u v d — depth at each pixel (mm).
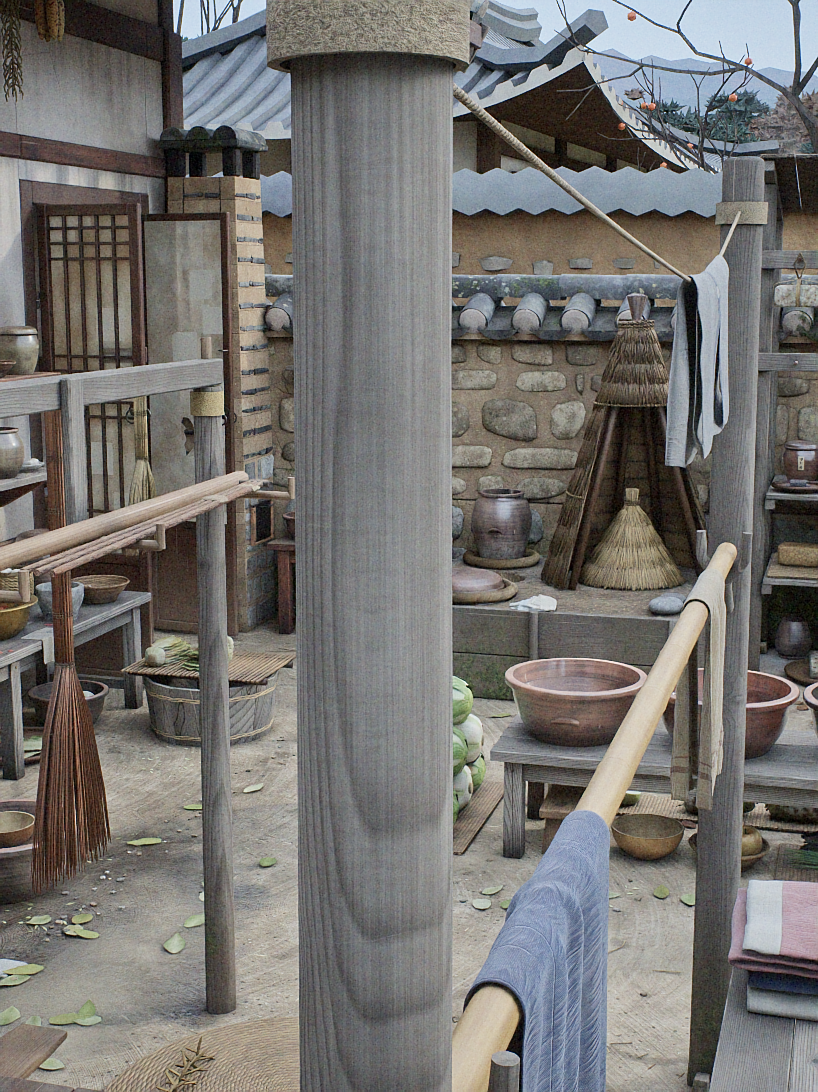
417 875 758
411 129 698
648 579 6370
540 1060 1174
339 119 692
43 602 5396
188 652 5704
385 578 726
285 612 7148
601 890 1355
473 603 6126
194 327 6874
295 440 744
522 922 1191
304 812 768
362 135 691
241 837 4569
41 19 5447
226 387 6859
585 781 4315
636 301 6334
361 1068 767
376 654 731
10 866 4011
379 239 699
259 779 5097
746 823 4659
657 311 6939
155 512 2855
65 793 2868
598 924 1341
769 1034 2566
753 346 2882
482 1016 1049
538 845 4505
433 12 681
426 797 754
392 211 700
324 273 708
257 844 4513
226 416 6876
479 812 4754
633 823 4507
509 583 6283
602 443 6388
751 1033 2570
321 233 707
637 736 1701
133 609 5855
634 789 4278
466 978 3650
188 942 3848
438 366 725
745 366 2882
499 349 7052
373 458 715
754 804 4697
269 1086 3142
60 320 6121
